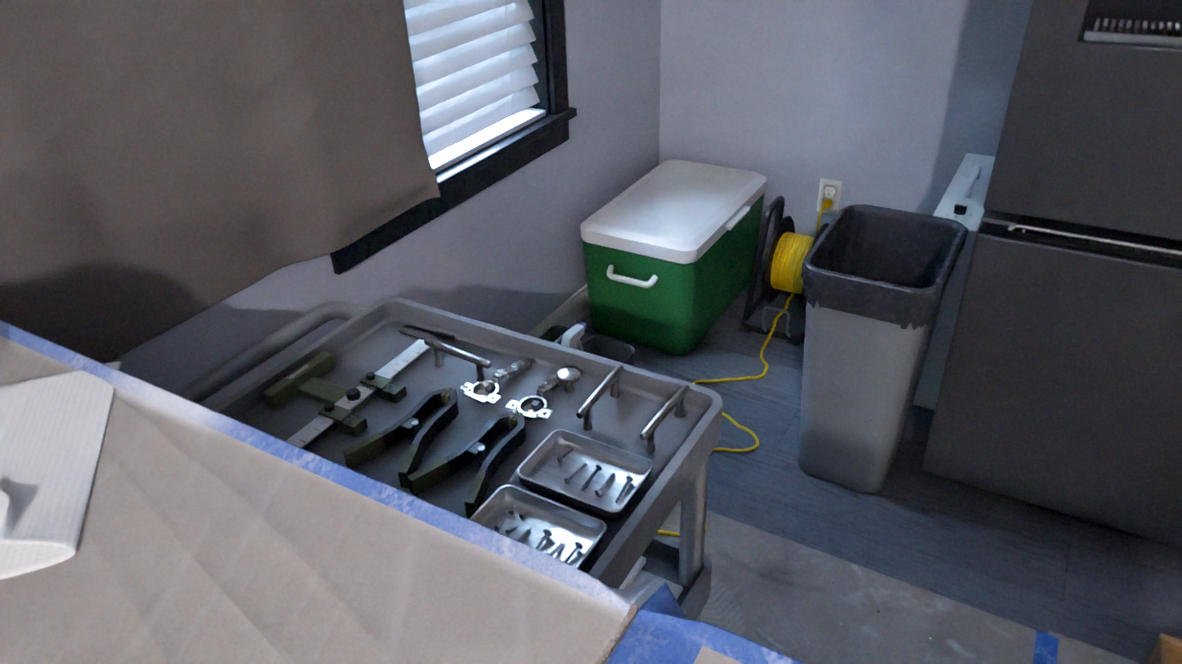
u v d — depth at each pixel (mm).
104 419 735
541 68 2146
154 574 582
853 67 2407
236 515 628
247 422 1062
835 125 2514
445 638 528
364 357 1181
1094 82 1342
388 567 579
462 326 1206
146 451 697
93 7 1143
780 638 1593
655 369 2373
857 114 2465
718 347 2459
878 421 1793
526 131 2097
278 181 1479
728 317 2601
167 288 1343
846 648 1569
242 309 1489
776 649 1573
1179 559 1726
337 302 1246
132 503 644
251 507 635
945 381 1723
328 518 622
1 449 704
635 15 2484
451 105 1902
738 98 2629
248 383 1542
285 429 1047
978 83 2263
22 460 690
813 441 1914
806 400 1870
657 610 538
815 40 2425
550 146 2221
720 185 2575
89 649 531
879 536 1806
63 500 640
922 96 2350
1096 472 1653
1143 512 1643
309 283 1613
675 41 2645
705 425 978
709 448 1007
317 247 1566
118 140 1215
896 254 1934
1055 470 1695
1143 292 1453
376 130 1633
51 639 538
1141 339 1492
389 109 1650
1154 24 1349
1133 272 1446
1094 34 1308
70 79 1137
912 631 1597
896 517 1852
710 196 2505
